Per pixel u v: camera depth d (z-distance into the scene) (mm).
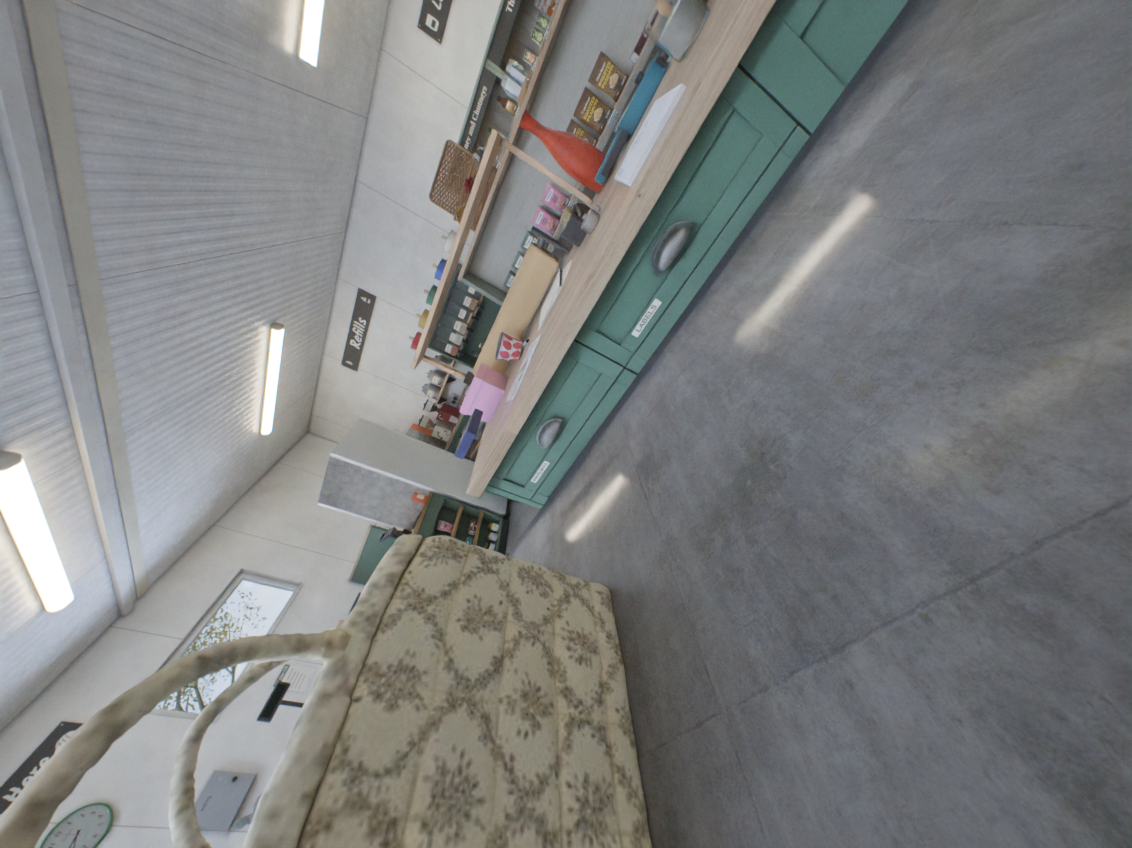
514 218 2382
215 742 2970
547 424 872
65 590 2422
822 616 222
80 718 2740
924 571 189
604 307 720
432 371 4965
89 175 1651
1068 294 183
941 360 221
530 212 2365
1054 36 239
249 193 2561
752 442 327
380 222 4059
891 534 208
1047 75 233
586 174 958
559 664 324
